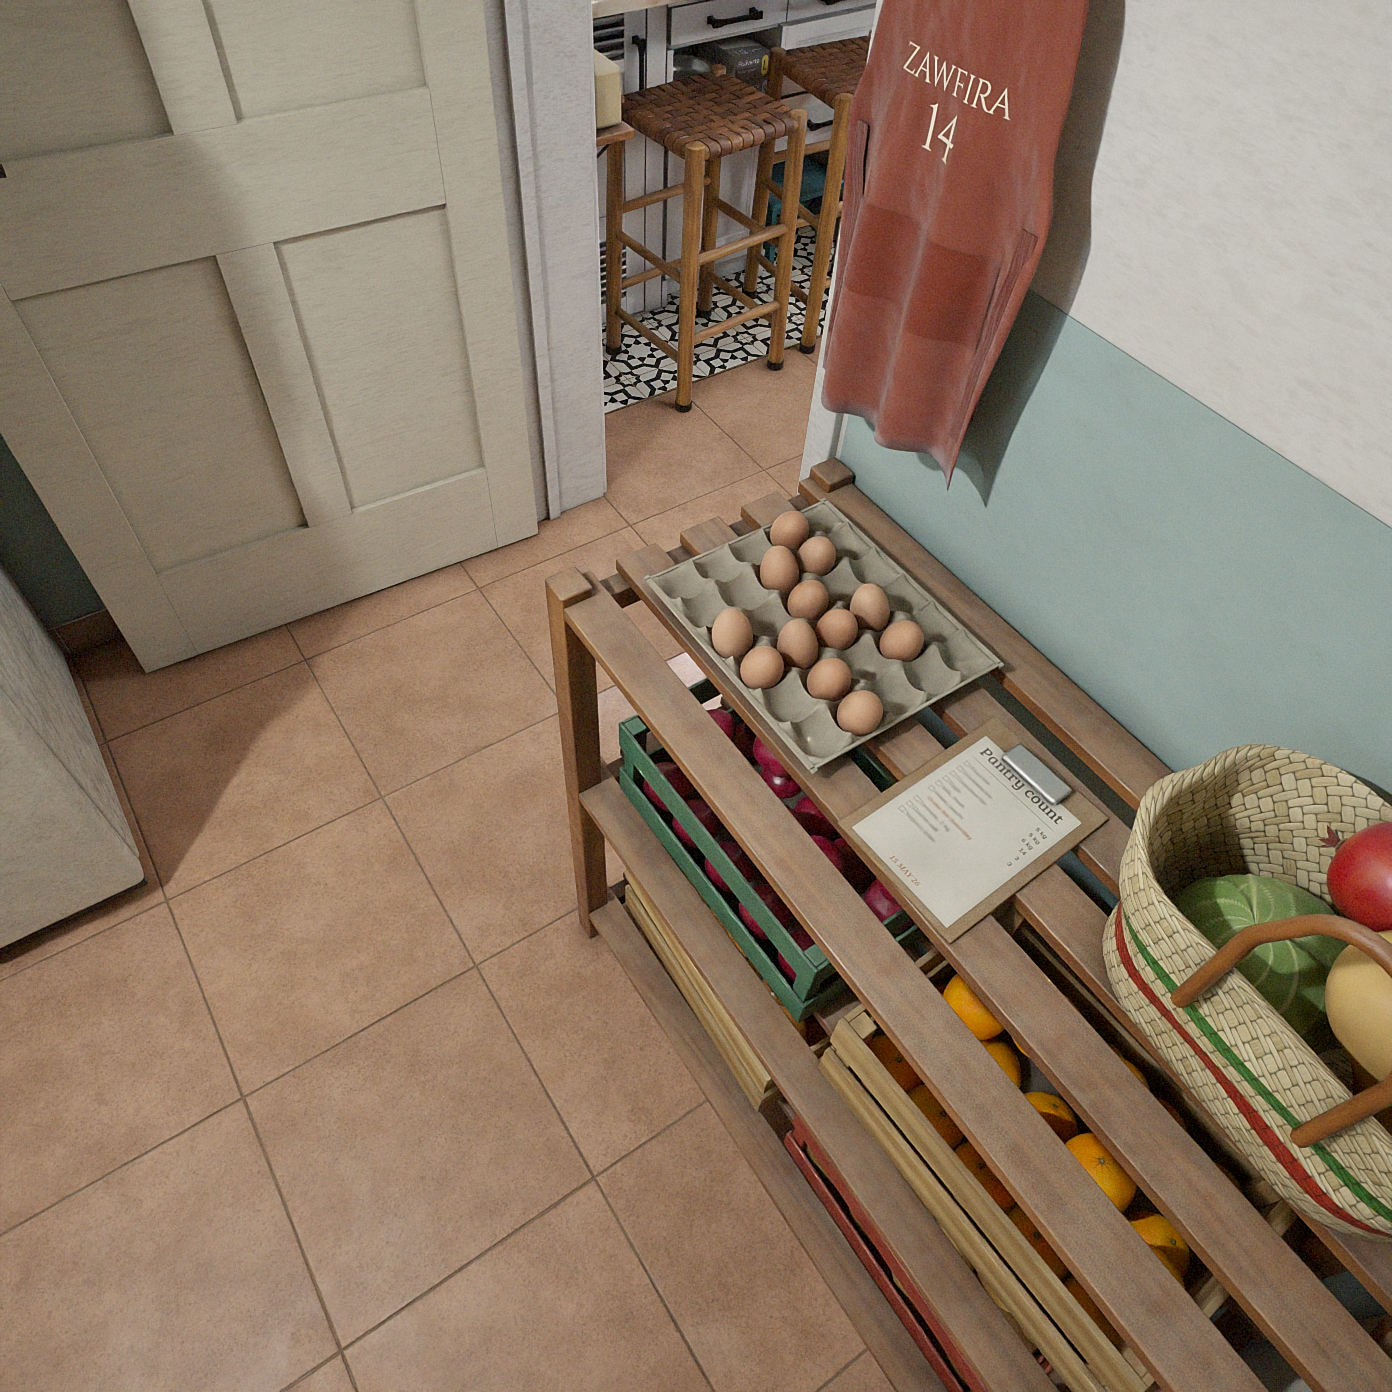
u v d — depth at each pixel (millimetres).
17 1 1275
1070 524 997
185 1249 1465
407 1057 1647
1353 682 815
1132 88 764
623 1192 1538
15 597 1831
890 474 1201
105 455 1742
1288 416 769
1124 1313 719
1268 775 812
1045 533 1030
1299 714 869
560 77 1731
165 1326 1406
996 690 1204
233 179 1532
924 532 1193
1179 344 820
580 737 1310
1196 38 711
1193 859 879
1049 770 991
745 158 2850
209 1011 1680
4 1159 1527
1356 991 680
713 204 2729
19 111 1353
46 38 1315
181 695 2074
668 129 2270
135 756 1978
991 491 1070
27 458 1663
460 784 1973
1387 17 614
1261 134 701
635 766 1333
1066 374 925
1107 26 760
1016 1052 1168
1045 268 897
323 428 1909
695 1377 1398
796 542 1143
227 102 1458
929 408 1009
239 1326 1410
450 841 1895
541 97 1736
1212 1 692
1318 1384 700
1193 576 901
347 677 2123
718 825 1327
